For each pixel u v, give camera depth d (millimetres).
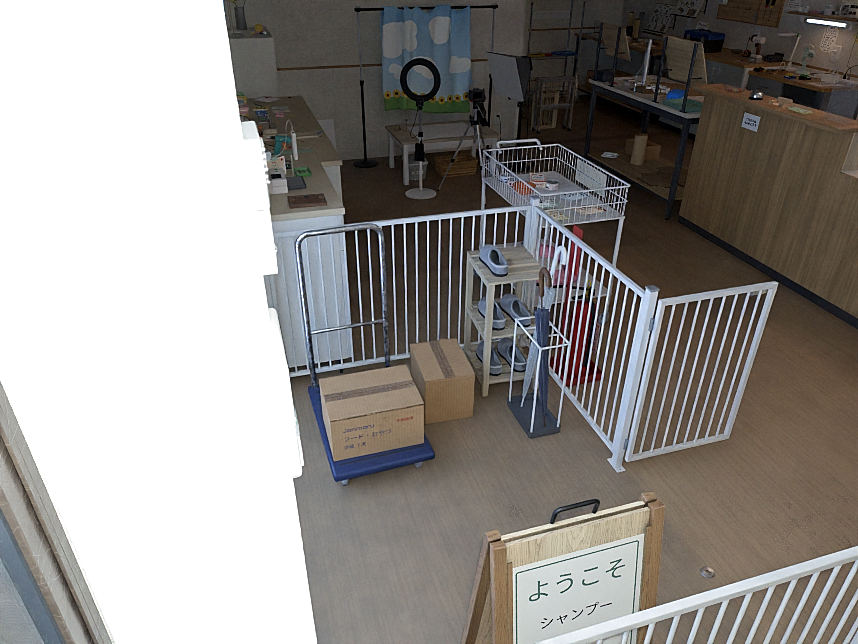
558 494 2461
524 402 2938
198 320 459
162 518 539
